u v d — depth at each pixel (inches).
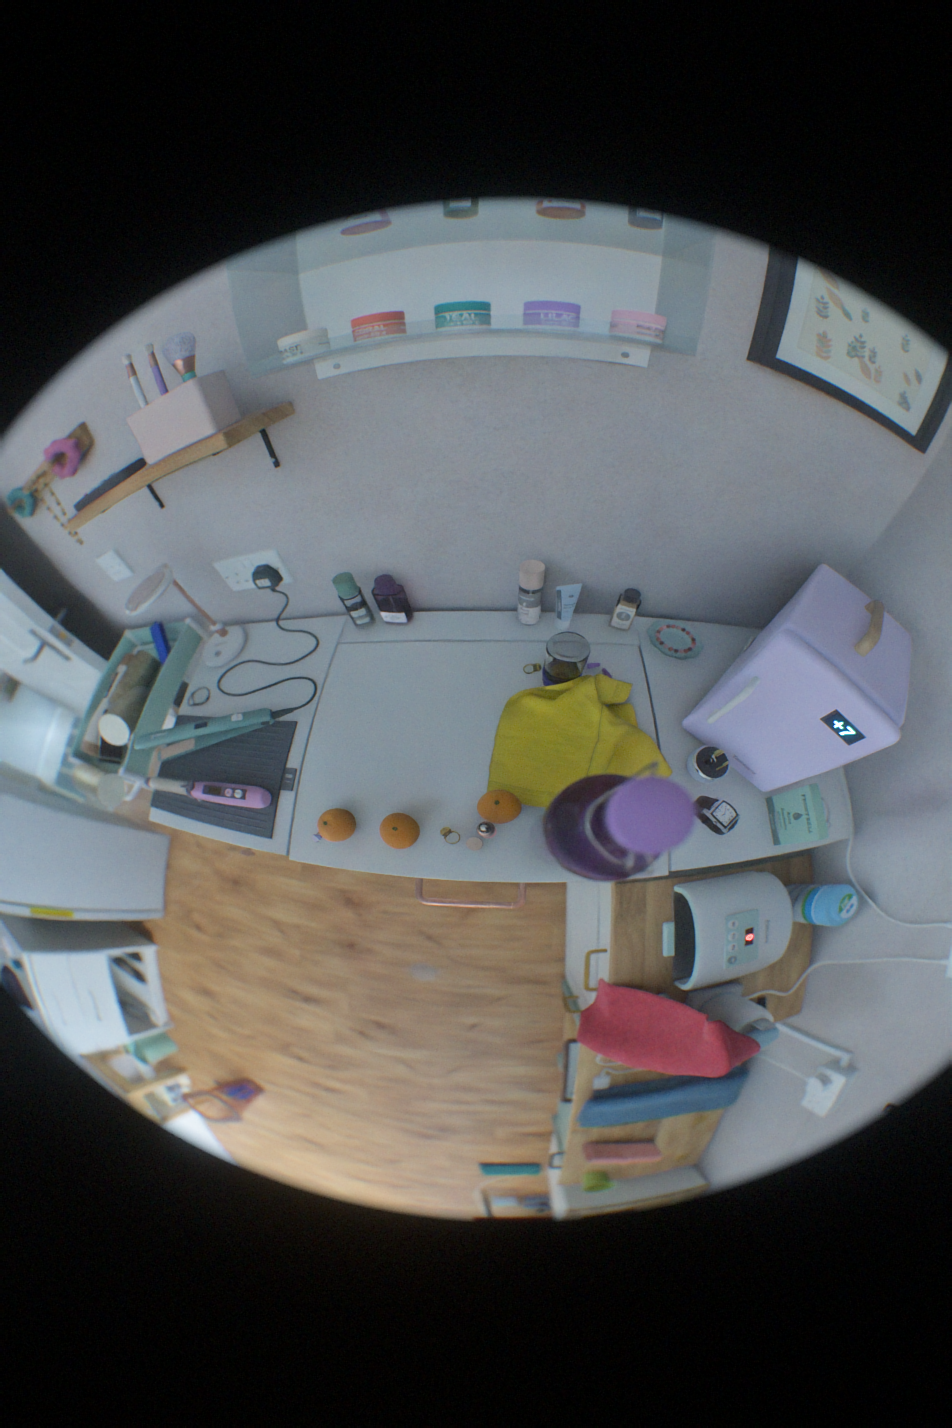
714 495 14.28
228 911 36.23
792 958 15.71
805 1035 10.81
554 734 19.52
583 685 18.90
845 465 9.72
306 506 15.18
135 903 28.16
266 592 21.70
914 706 12.92
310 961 34.11
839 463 9.78
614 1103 11.79
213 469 11.09
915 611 12.08
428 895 40.37
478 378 9.10
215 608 22.58
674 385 8.58
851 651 10.32
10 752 42.52
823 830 12.86
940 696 10.88
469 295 4.69
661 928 18.09
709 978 13.71
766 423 9.22
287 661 21.99
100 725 13.75
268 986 30.78
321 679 21.25
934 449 5.27
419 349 7.29
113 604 19.09
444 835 16.47
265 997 29.59
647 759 18.14
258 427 7.82
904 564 11.98
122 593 18.18
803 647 10.28
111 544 13.06
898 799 13.46
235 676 21.44
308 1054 24.80
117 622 21.61
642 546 18.60
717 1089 11.16
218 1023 24.40
